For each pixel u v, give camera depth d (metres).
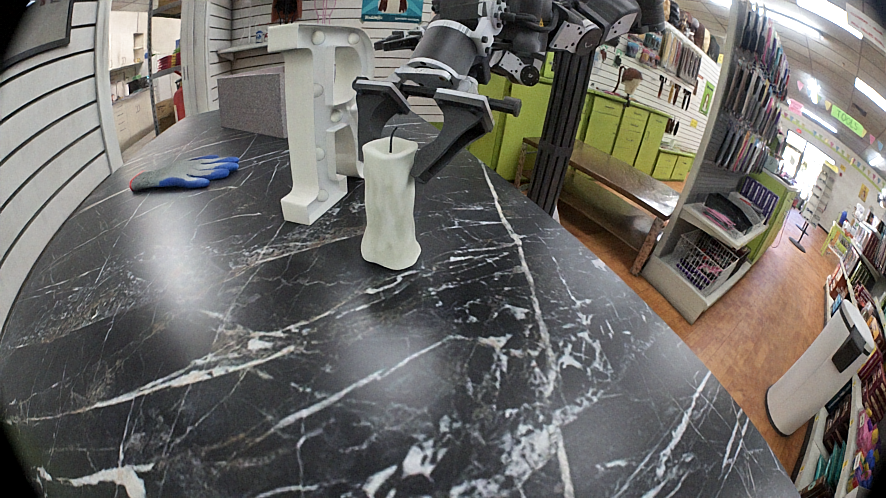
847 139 3.047
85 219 0.262
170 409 0.127
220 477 0.107
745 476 0.109
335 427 0.157
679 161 3.393
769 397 0.824
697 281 1.342
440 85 0.258
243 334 0.198
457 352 0.219
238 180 0.409
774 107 1.066
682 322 1.341
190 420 0.128
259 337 0.200
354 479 0.132
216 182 0.399
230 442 0.128
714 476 0.121
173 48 3.528
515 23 0.282
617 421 0.174
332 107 0.324
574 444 0.161
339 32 0.280
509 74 0.671
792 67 2.904
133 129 2.949
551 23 0.296
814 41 1.353
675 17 2.523
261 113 0.581
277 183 0.409
